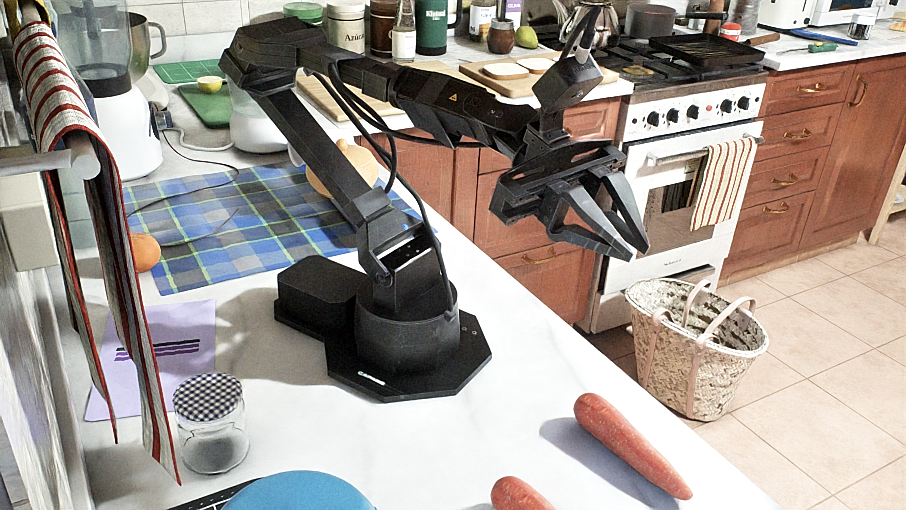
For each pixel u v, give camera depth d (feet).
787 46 8.041
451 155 6.146
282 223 4.017
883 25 9.218
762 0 8.637
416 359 2.910
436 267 3.005
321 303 3.102
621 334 8.366
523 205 2.180
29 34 1.659
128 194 4.236
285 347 3.088
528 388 2.933
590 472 2.563
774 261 9.682
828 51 7.931
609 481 2.532
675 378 7.052
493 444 2.658
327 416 2.743
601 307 7.844
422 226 3.017
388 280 2.799
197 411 2.326
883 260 10.145
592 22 1.993
